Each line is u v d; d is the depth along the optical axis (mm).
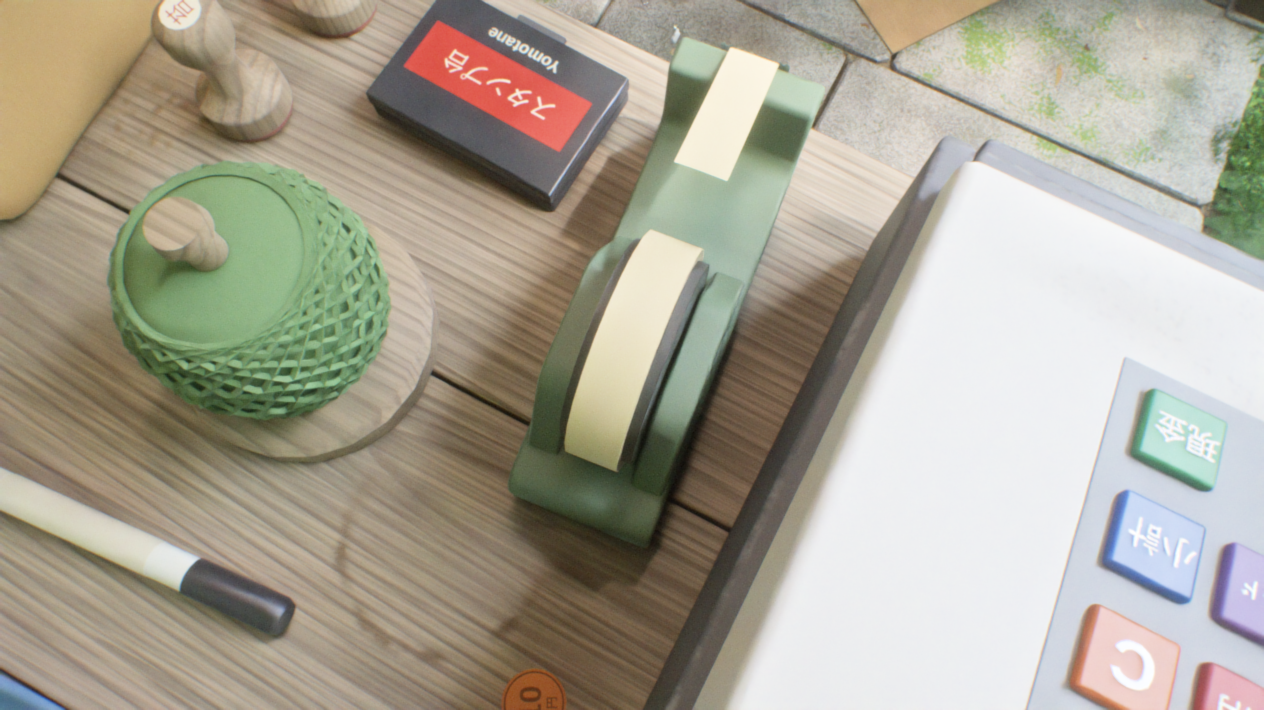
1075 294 237
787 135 325
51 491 335
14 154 350
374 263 304
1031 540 205
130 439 349
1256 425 224
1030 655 194
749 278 334
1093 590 201
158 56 392
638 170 379
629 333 262
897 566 199
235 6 399
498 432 350
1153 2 1376
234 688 325
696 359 289
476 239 371
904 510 205
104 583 335
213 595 320
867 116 1324
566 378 288
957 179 253
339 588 334
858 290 304
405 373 340
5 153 346
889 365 222
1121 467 215
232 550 338
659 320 263
